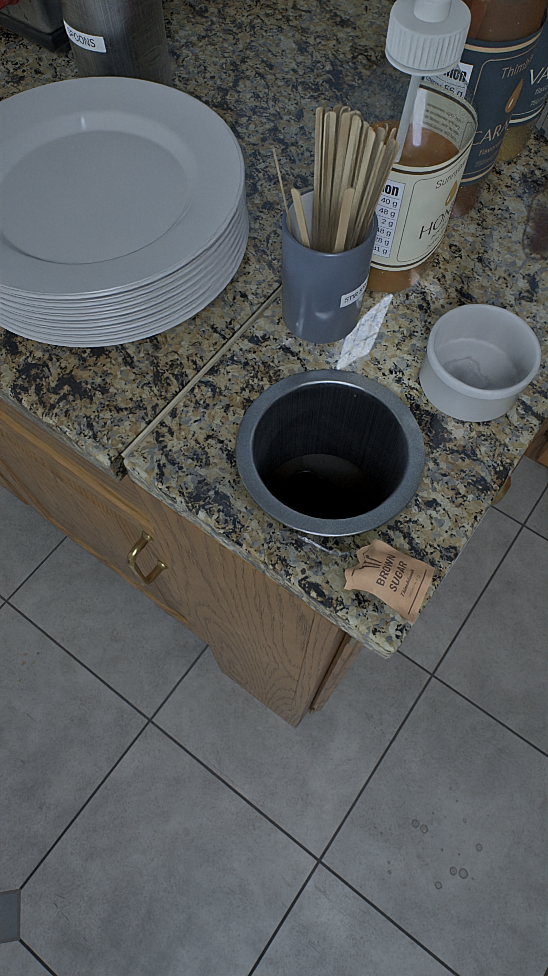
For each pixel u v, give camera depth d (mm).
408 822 1145
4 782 1174
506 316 434
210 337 473
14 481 1066
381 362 463
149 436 437
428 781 1174
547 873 1111
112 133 494
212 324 478
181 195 464
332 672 704
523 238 514
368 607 386
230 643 822
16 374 459
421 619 1302
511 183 542
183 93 490
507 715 1222
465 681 1249
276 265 503
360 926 1079
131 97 493
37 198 463
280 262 504
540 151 559
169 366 462
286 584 407
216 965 1056
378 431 476
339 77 603
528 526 1389
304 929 1077
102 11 495
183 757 1192
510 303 486
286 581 401
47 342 445
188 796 1164
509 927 1078
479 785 1171
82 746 1200
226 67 610
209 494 418
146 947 1067
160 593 1008
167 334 474
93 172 475
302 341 471
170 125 482
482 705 1230
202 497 417
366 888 1102
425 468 426
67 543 1374
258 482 419
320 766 1185
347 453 536
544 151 559
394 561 386
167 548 574
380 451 491
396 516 411
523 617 1303
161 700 1235
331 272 401
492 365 456
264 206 531
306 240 387
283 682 792
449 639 1284
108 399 450
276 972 1052
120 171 475
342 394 463
